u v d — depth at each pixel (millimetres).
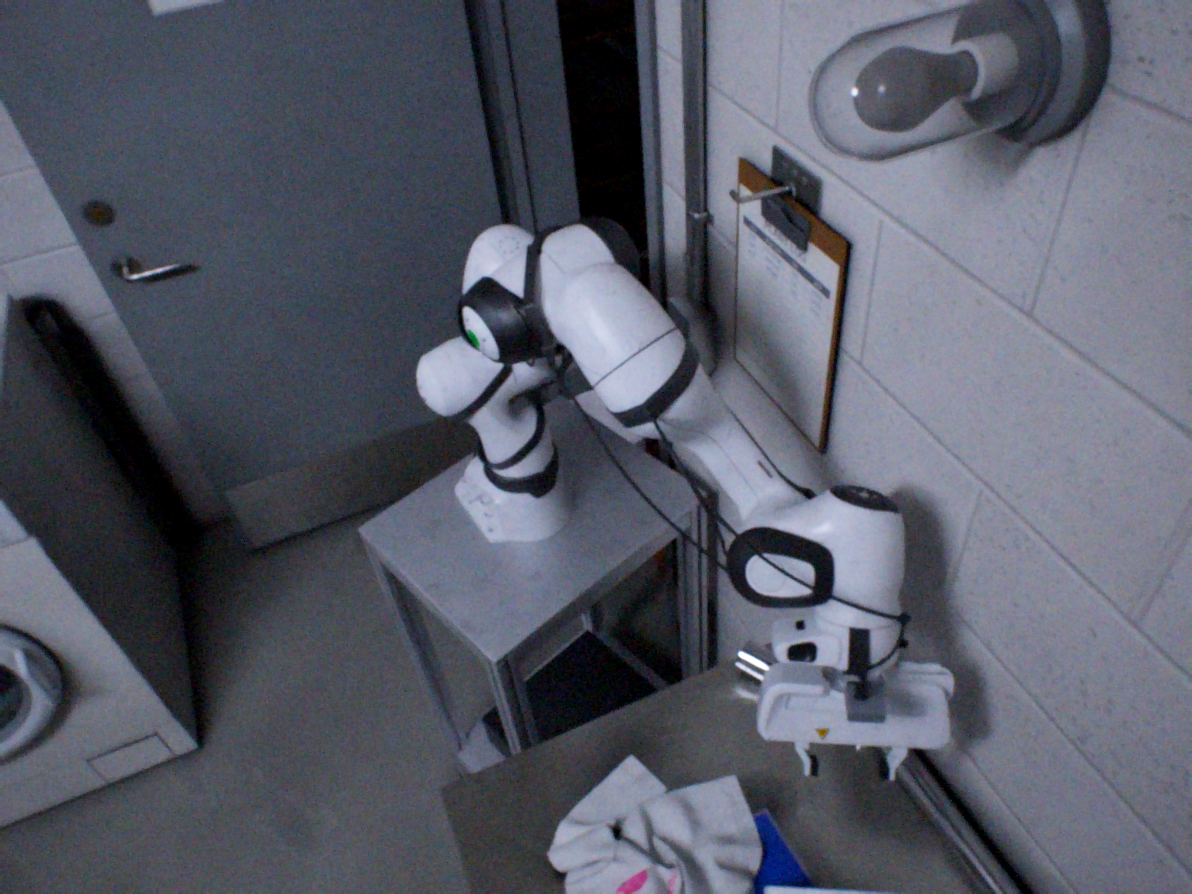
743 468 1048
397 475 2818
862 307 1008
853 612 930
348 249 2296
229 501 2622
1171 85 589
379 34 2014
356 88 2064
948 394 917
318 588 2663
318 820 2162
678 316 1398
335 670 2457
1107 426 737
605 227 1043
